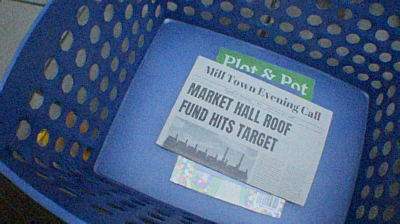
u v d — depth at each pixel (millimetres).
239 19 471
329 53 451
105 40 358
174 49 531
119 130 482
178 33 543
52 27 236
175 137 453
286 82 494
